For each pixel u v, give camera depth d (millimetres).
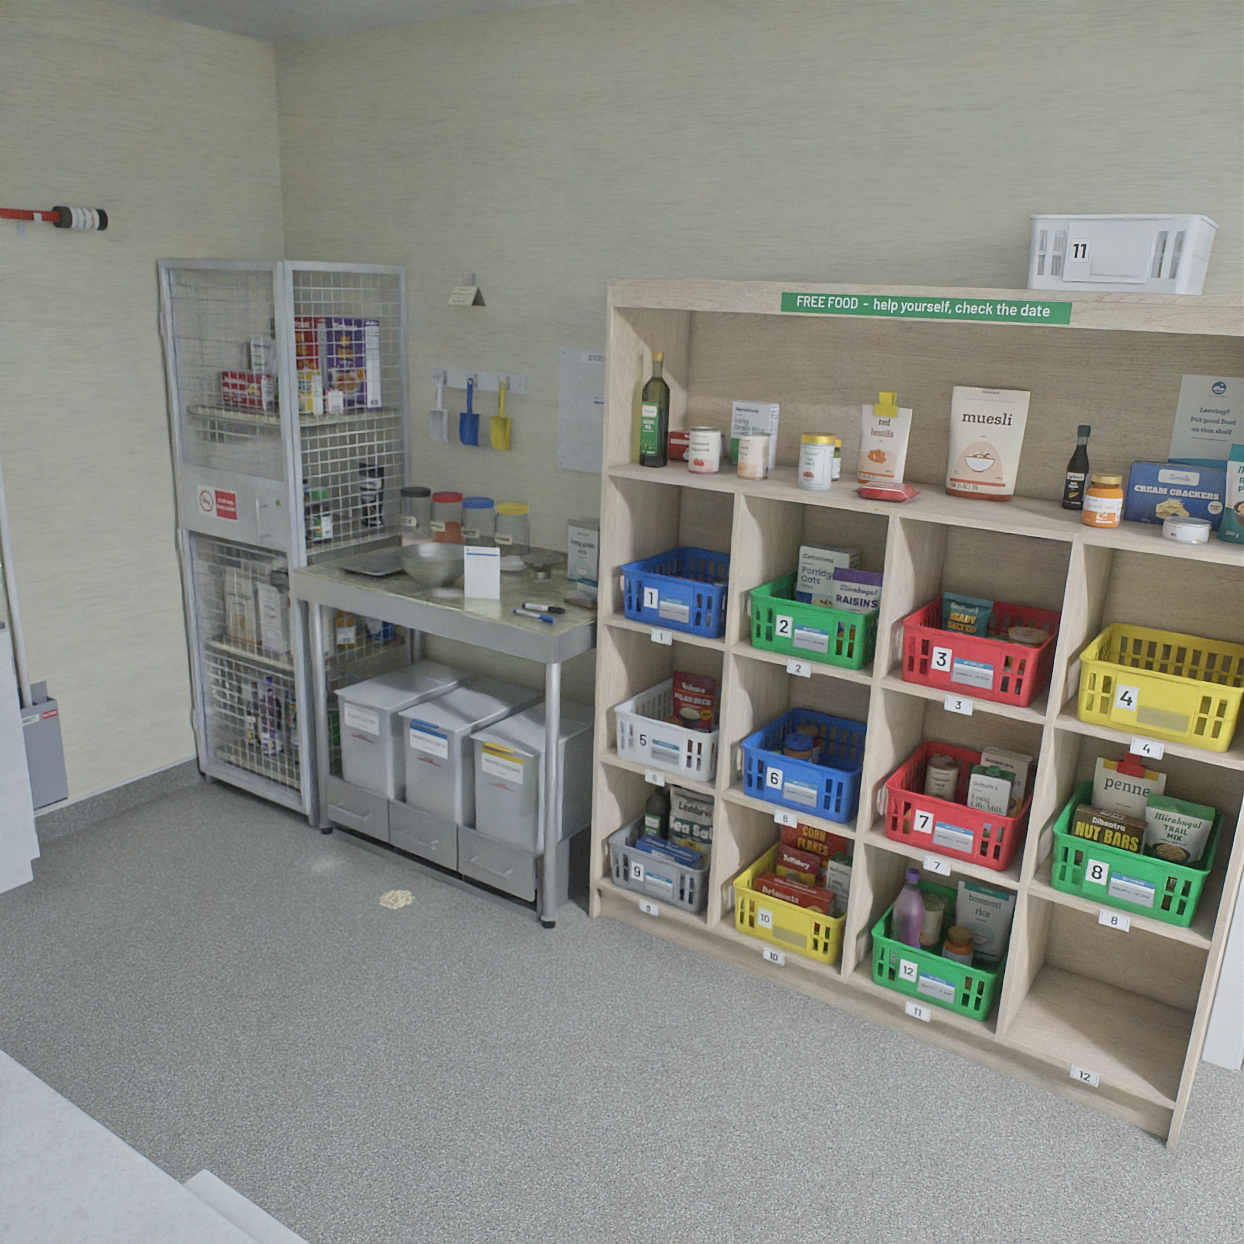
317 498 3507
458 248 3432
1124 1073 2459
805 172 2762
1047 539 2624
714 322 2986
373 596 3204
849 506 2486
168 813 3751
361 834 3655
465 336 3495
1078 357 2495
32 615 3366
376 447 3829
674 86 2907
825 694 3051
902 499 2472
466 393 3546
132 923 3111
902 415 2634
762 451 2704
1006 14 2428
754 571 2773
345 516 3957
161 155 3426
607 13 2968
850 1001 2818
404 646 3928
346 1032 2692
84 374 3357
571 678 3567
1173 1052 2533
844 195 2720
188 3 3166
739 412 2880
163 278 3457
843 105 2672
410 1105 2460
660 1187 2258
